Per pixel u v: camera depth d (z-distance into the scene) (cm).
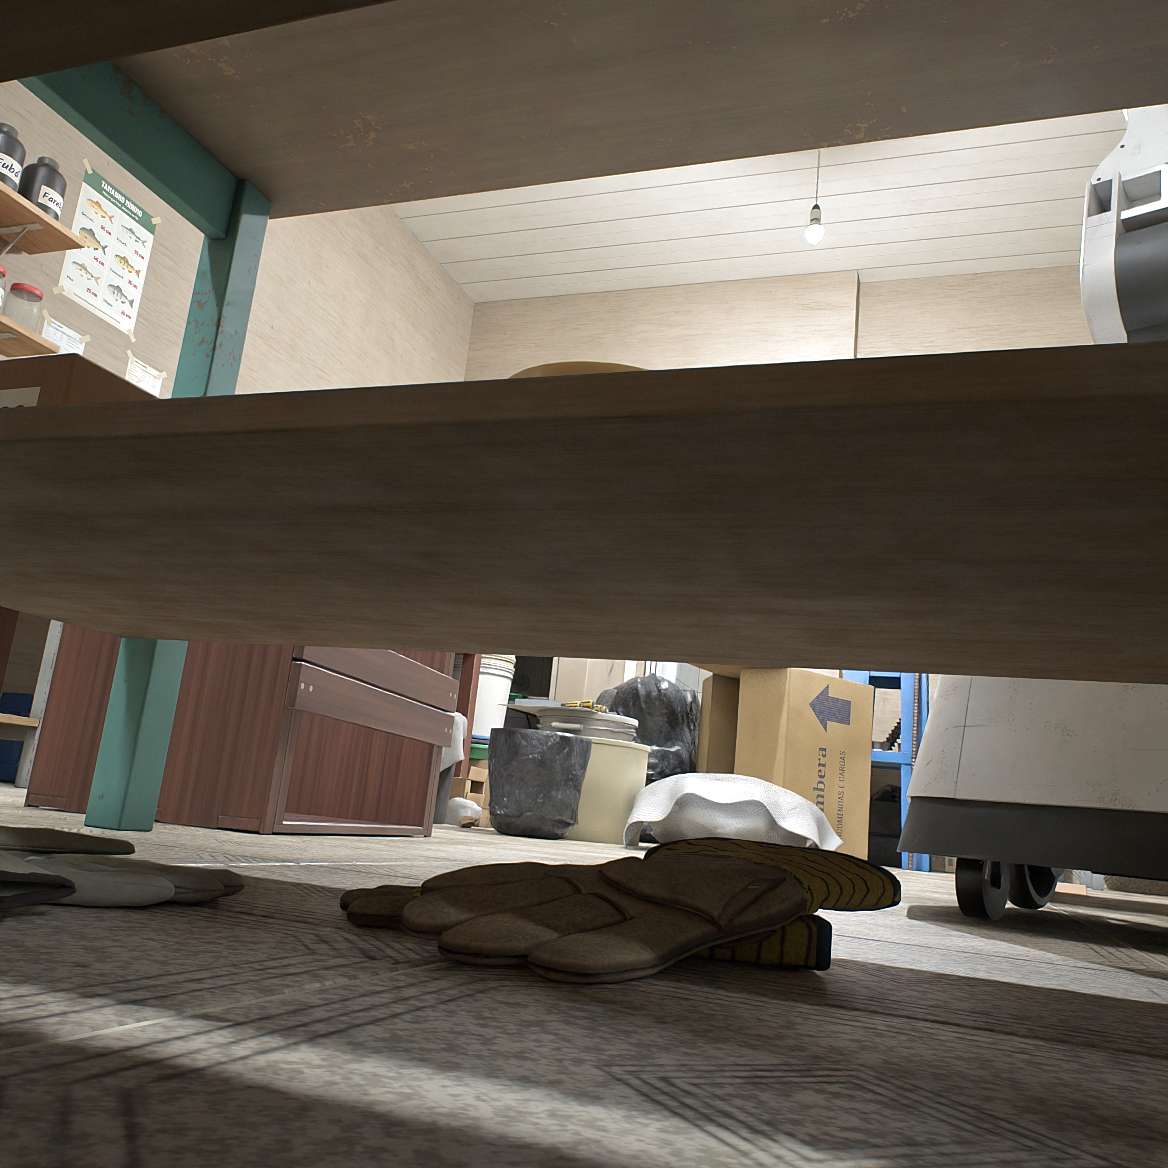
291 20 19.5
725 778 270.1
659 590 63.3
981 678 106.4
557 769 266.3
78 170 306.7
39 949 34.1
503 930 41.6
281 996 31.0
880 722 440.5
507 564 60.6
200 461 47.1
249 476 48.6
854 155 402.8
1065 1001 48.1
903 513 44.2
